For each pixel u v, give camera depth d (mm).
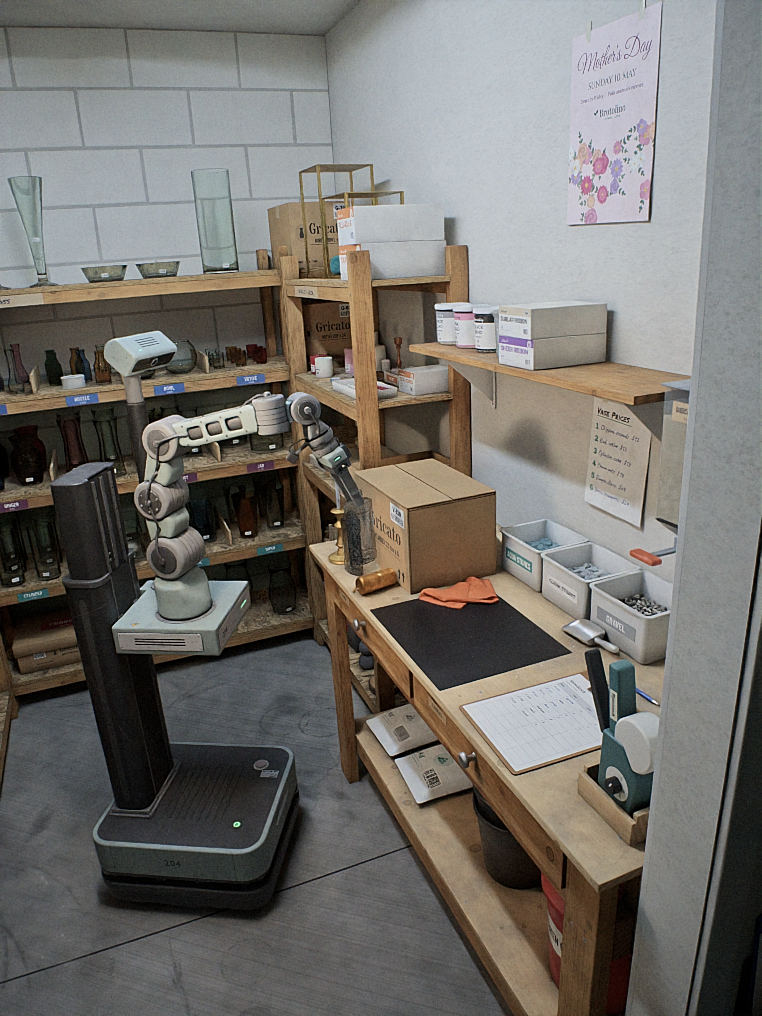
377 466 2385
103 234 3005
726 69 655
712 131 687
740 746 797
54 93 2785
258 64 3029
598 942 1121
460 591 1913
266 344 3374
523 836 1289
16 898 2111
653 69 1443
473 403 2436
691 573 822
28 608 3346
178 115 2975
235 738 2811
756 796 834
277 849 2117
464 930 1800
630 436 1721
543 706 1436
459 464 2501
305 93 3135
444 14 2155
